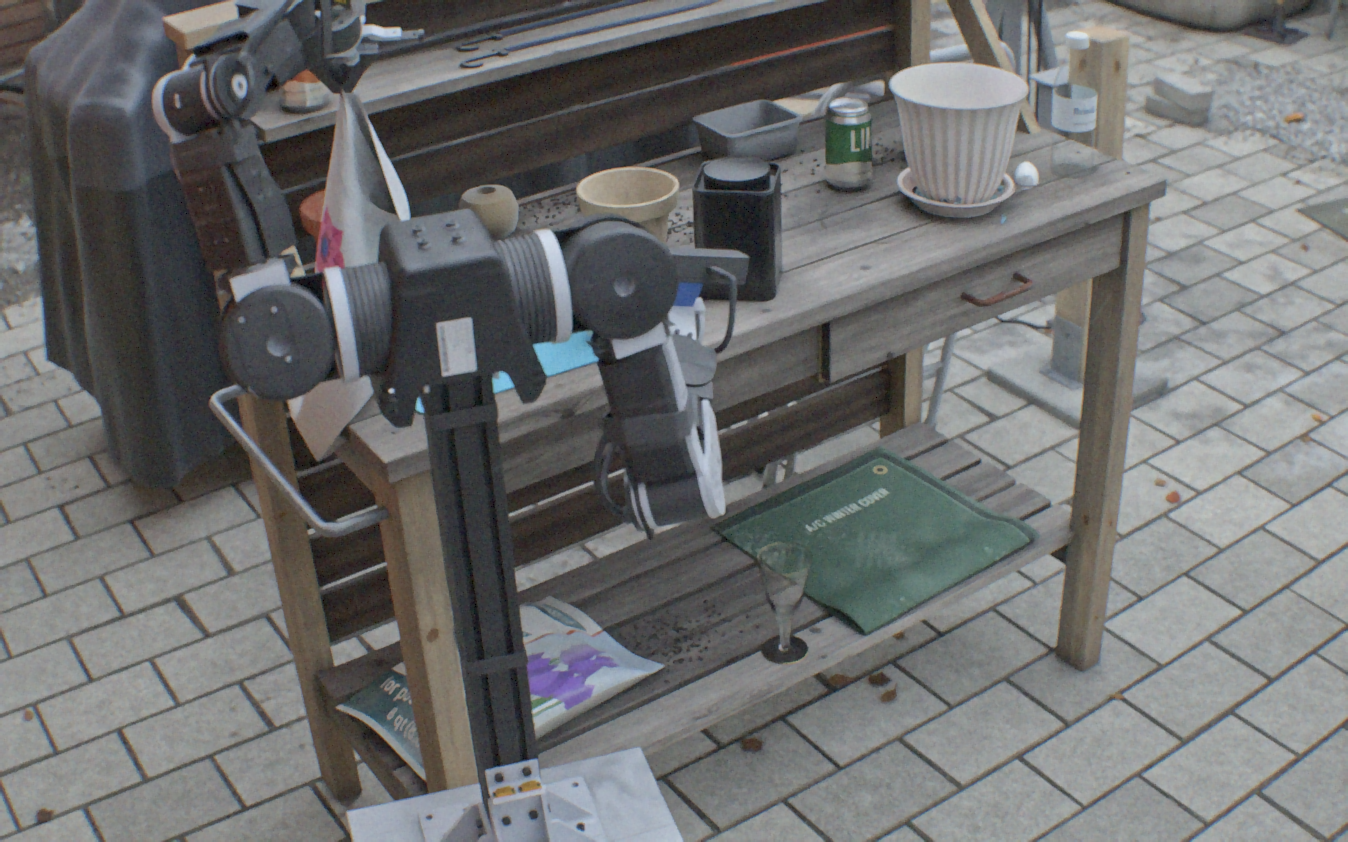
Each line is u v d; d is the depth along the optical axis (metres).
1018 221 2.189
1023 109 2.477
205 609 3.015
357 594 2.462
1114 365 2.449
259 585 3.080
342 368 1.407
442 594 1.862
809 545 2.649
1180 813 2.421
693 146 3.541
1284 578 2.933
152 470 3.091
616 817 1.849
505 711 1.645
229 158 1.331
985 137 2.125
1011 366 3.629
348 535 2.410
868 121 2.250
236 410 3.269
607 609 2.532
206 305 3.126
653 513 1.533
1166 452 3.341
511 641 1.617
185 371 3.108
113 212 2.888
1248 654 2.746
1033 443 3.400
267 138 1.931
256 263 1.381
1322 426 3.393
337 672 2.417
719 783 2.559
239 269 1.380
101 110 2.822
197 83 1.330
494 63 2.088
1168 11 5.937
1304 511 3.116
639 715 2.309
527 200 2.366
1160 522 3.121
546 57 2.112
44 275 3.476
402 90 2.015
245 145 1.344
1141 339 3.775
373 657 2.447
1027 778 2.523
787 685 2.375
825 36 2.555
